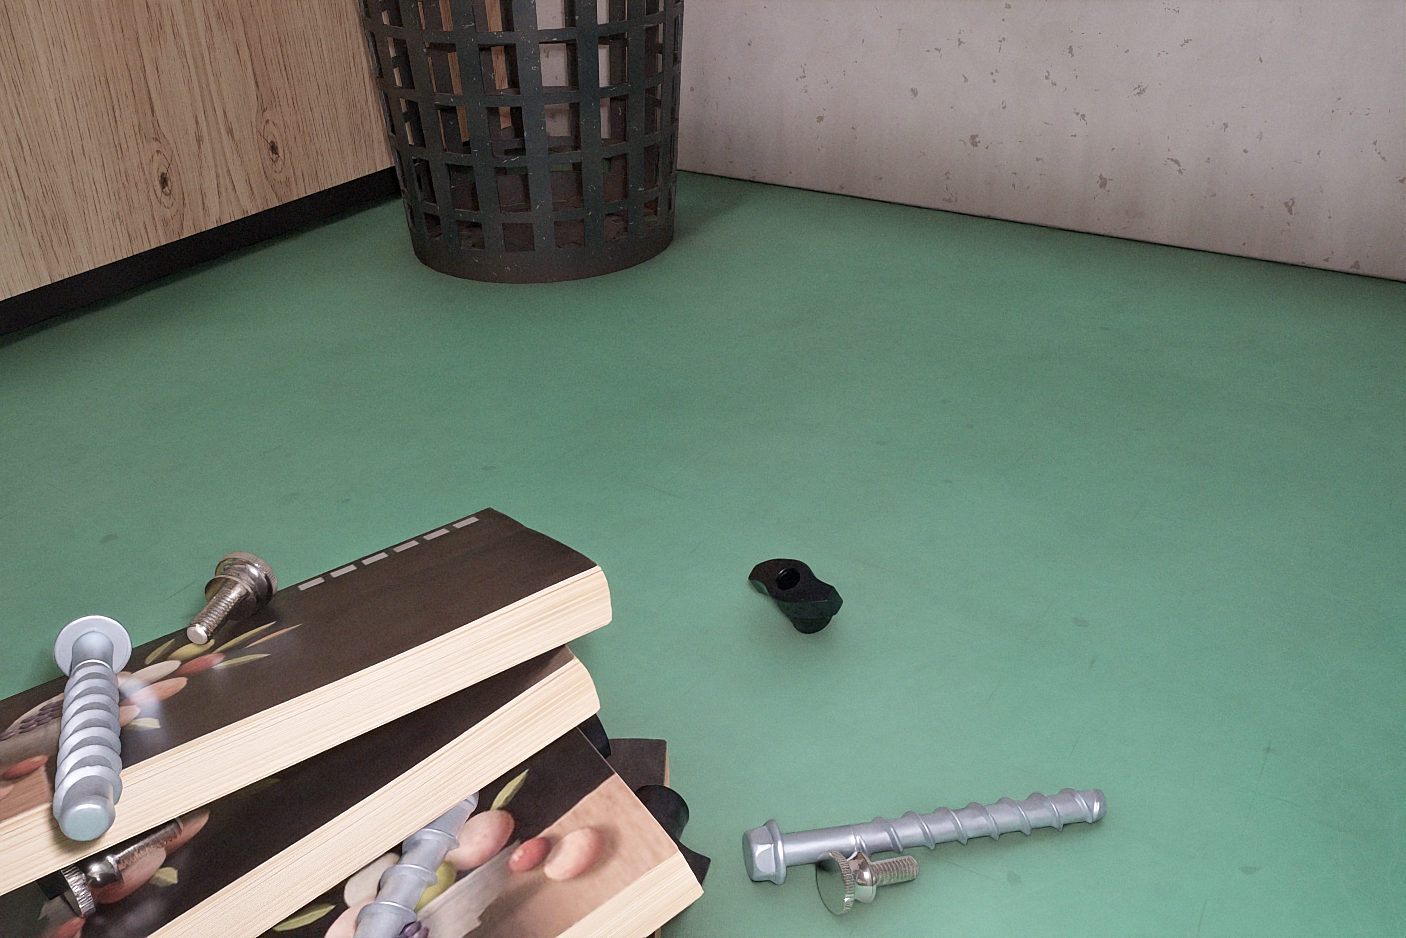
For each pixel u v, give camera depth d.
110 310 0.857
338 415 0.707
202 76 0.875
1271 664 0.494
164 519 0.611
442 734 0.321
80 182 0.818
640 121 0.857
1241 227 0.884
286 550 0.584
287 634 0.351
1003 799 0.418
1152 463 0.637
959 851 0.413
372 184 1.058
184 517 0.612
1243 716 0.467
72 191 0.815
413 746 0.323
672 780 0.445
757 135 1.063
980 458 0.645
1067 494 0.612
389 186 1.075
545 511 0.609
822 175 1.046
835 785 0.441
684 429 0.682
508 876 0.311
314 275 0.908
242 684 0.321
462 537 0.397
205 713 0.308
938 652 0.505
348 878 0.336
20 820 0.281
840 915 0.391
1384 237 0.838
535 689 0.322
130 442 0.684
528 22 0.785
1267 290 0.839
